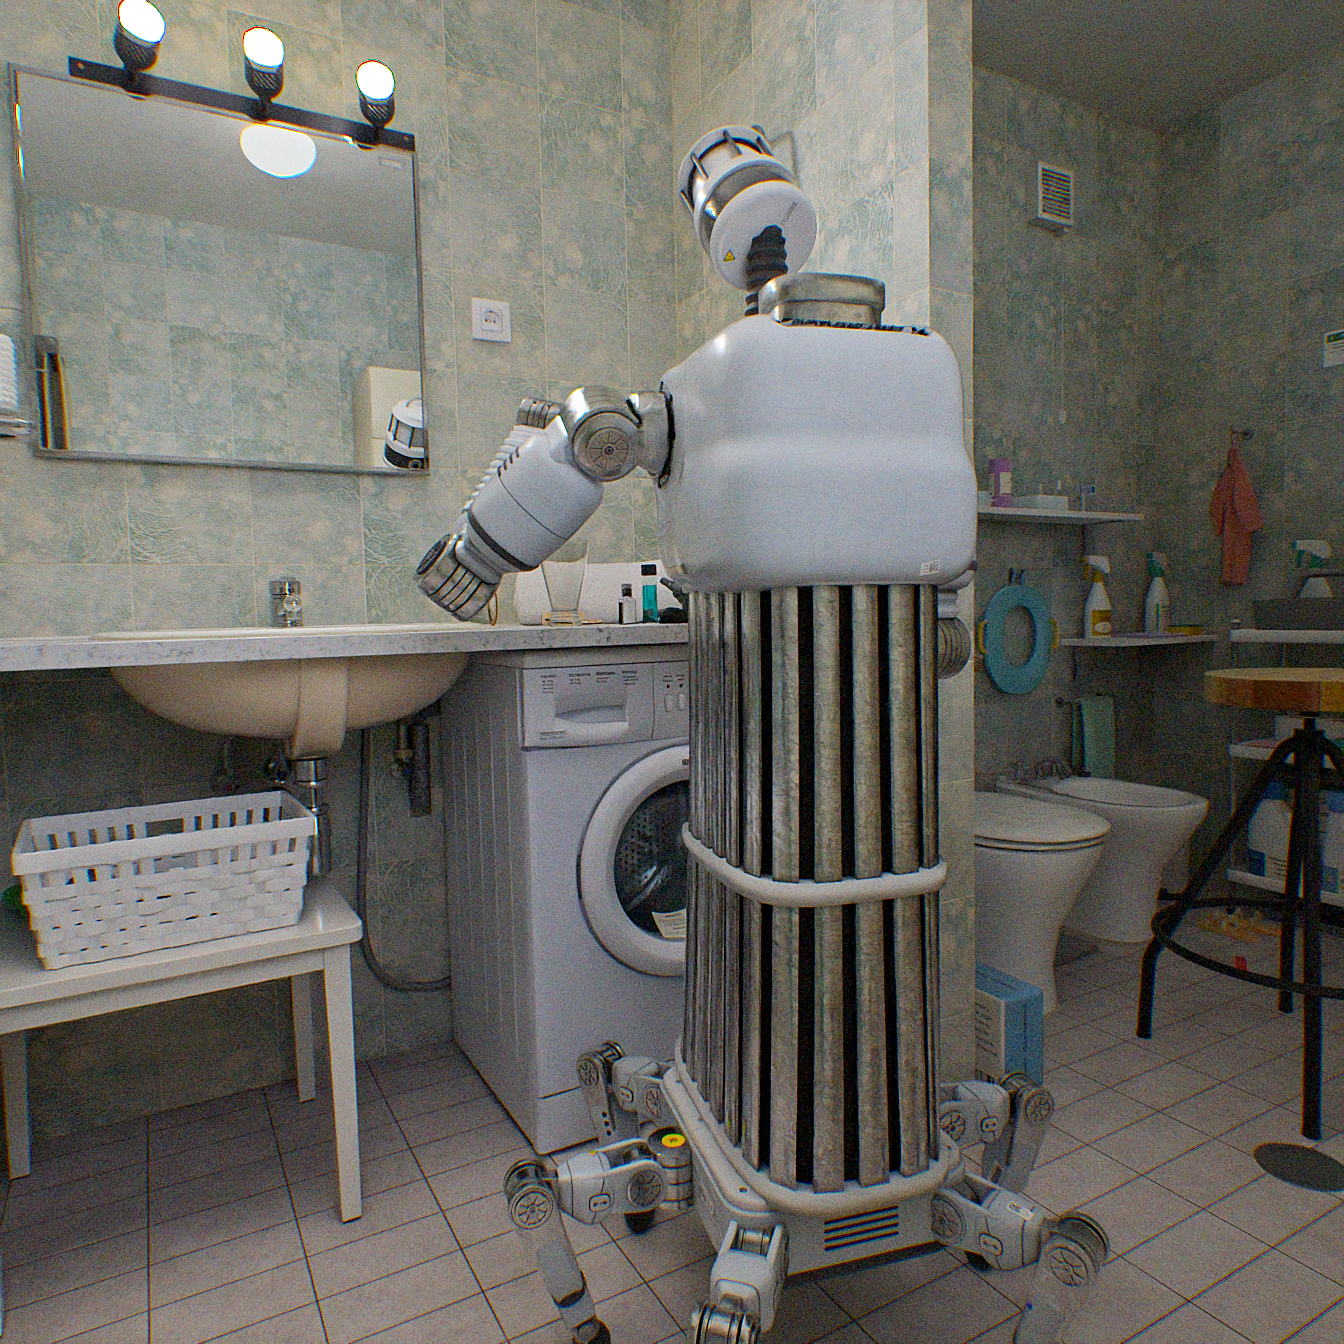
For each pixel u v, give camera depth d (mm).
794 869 976
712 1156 1092
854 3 1643
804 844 995
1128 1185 1470
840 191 1700
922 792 1017
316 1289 1284
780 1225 1004
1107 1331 1178
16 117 1558
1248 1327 1179
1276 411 2807
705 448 988
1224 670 1911
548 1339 1186
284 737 1490
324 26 1817
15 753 1623
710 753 1113
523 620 1818
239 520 1781
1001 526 2797
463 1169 1554
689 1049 1241
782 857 979
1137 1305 1220
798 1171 1017
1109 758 2968
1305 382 2734
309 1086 1779
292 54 1791
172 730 1741
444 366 1960
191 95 1703
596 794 1595
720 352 963
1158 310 3112
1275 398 2808
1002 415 2779
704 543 990
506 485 1136
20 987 1184
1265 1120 1644
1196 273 2995
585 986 1601
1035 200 2756
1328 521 2700
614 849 1603
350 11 1839
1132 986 2227
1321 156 2667
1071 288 2904
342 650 1338
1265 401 2833
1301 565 2768
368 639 1355
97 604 1673
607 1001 1623
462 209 1964
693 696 1162
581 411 1110
